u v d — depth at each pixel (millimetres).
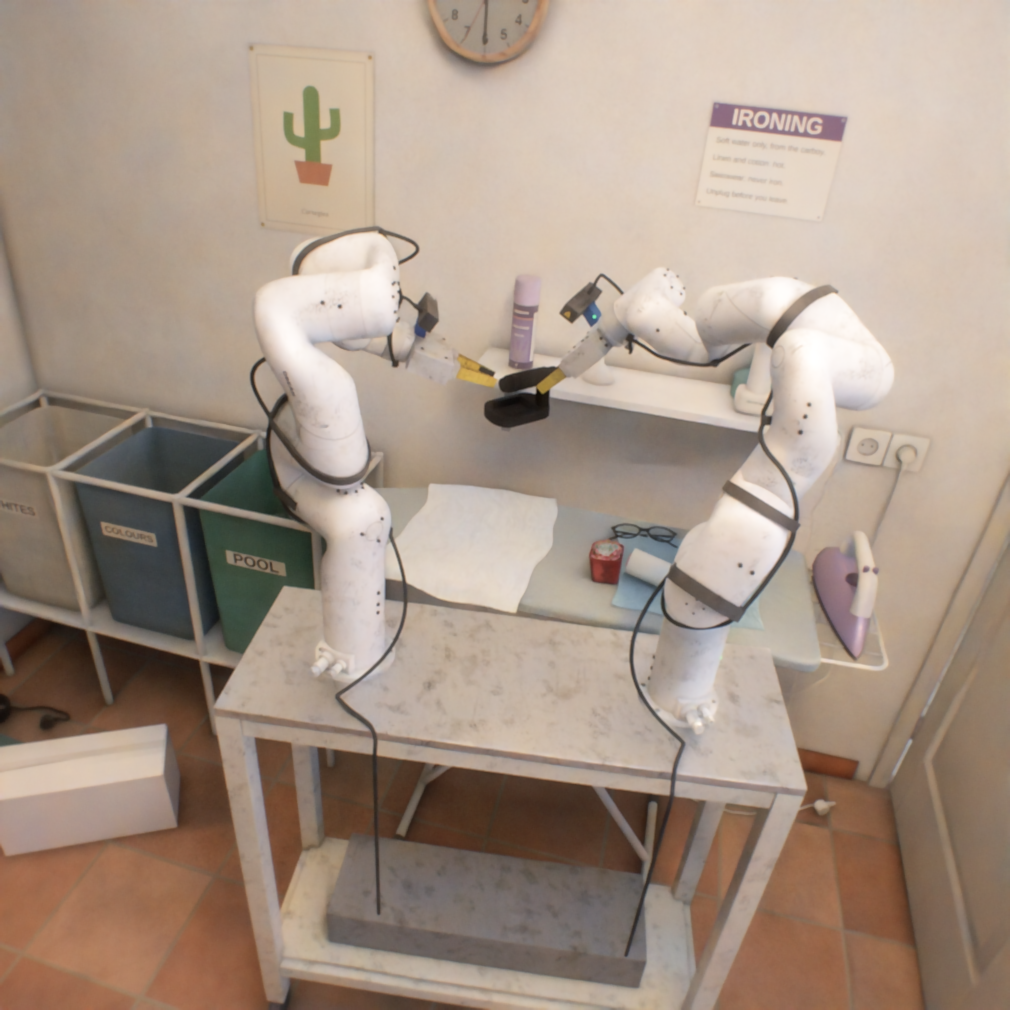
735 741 1145
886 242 1565
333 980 1476
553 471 2003
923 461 1760
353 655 1178
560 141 1623
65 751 1861
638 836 2032
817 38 1428
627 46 1510
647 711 1183
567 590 1489
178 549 1939
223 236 1909
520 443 1987
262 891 1344
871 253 1582
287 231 1863
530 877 1563
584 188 1656
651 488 1959
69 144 1889
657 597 1491
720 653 1128
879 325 1645
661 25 1479
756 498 914
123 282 2041
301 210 1827
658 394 1696
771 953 1780
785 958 1772
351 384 972
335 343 1299
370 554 1096
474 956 1481
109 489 1885
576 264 1738
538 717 1157
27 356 2230
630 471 1950
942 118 1440
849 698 2120
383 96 1663
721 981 1337
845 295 1633
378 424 2061
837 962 1771
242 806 1229
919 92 1429
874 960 1780
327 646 1189
